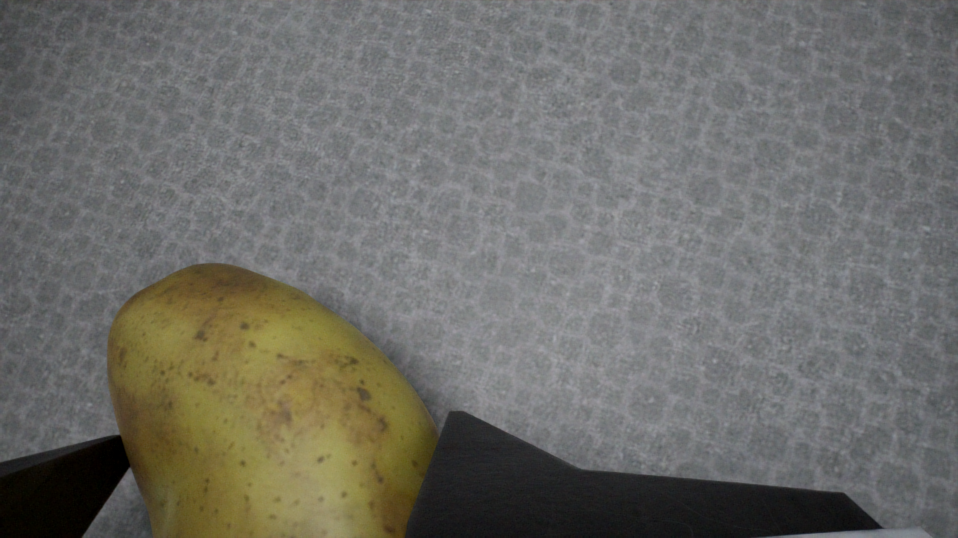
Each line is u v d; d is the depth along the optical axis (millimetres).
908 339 123
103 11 164
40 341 143
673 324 129
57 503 86
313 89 152
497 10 152
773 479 120
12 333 144
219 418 88
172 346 94
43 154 155
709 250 132
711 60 142
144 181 150
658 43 145
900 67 137
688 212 134
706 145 138
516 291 134
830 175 133
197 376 91
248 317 95
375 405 93
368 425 90
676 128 139
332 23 156
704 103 140
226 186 148
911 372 122
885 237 129
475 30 151
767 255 130
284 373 90
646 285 131
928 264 126
